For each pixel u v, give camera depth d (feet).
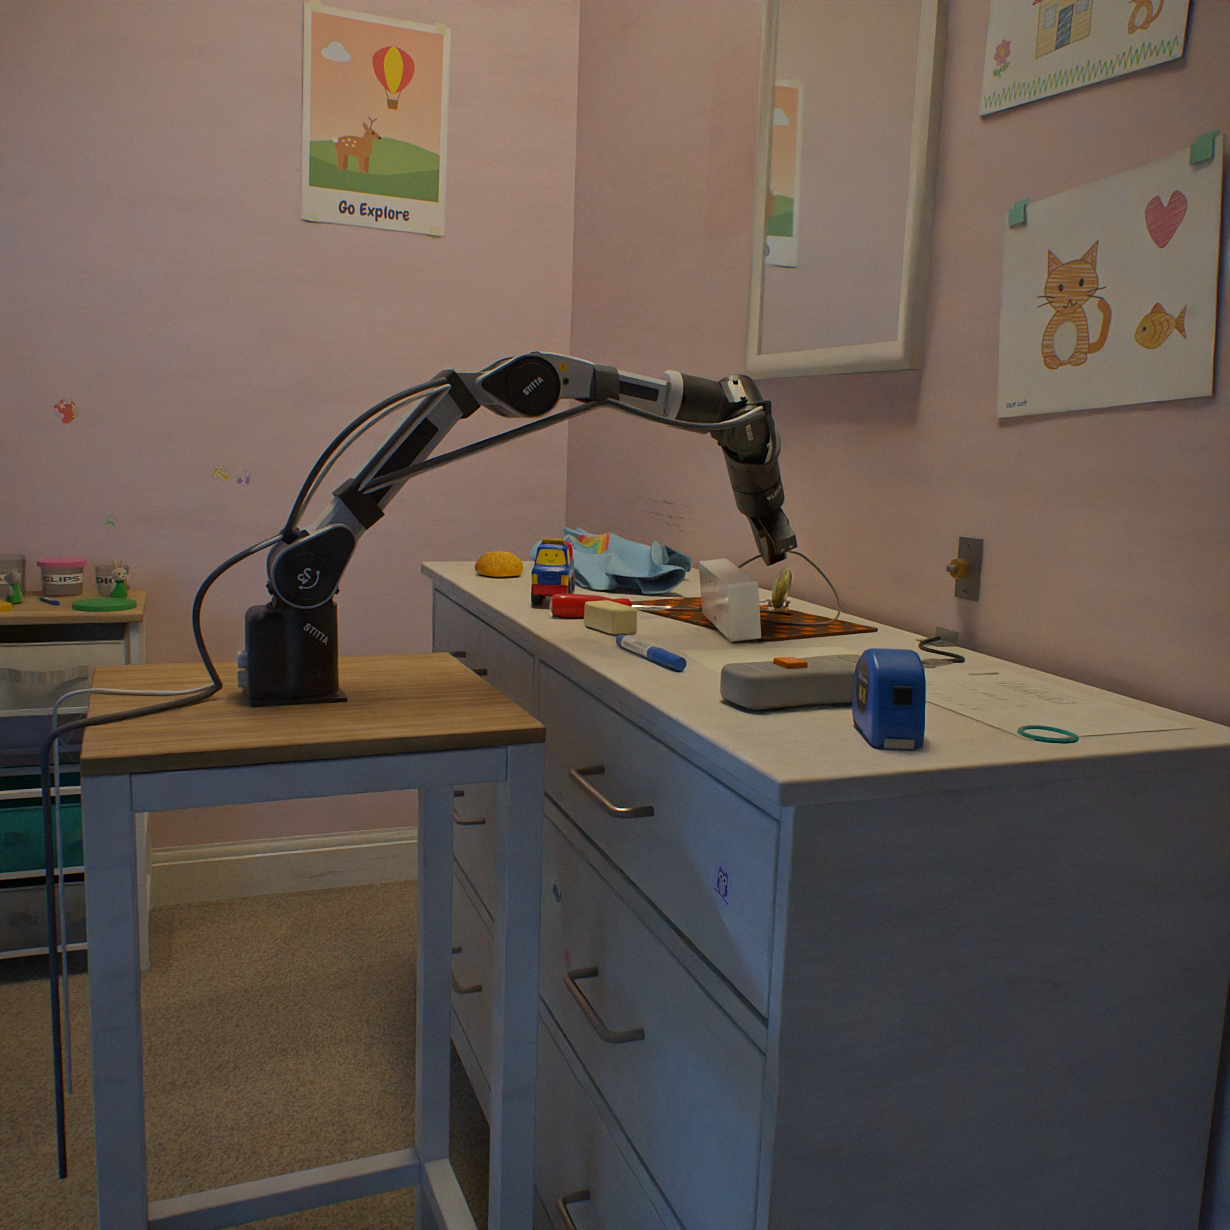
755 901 2.732
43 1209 4.980
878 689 2.758
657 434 7.025
